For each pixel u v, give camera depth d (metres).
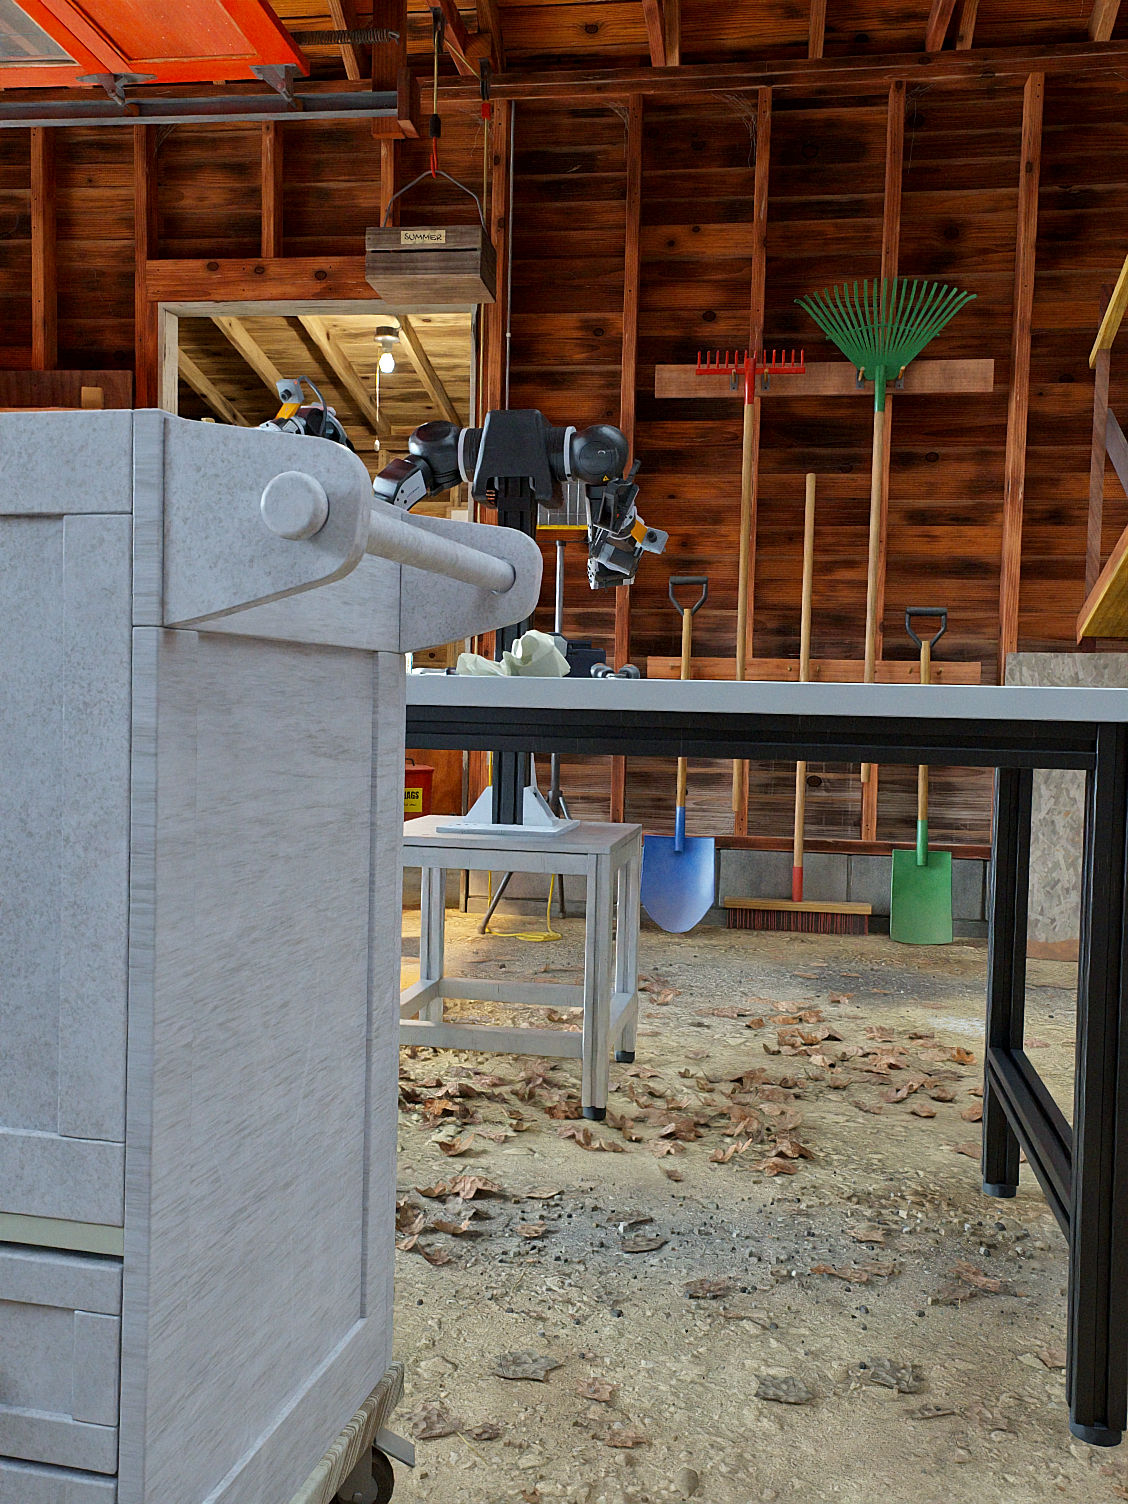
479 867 2.250
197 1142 0.829
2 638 0.786
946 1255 1.735
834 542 4.219
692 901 4.065
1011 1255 1.743
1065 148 4.076
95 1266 0.779
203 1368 0.849
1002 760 1.290
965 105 4.109
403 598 1.117
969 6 3.902
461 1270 1.646
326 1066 1.018
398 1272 1.636
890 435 4.093
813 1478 1.229
